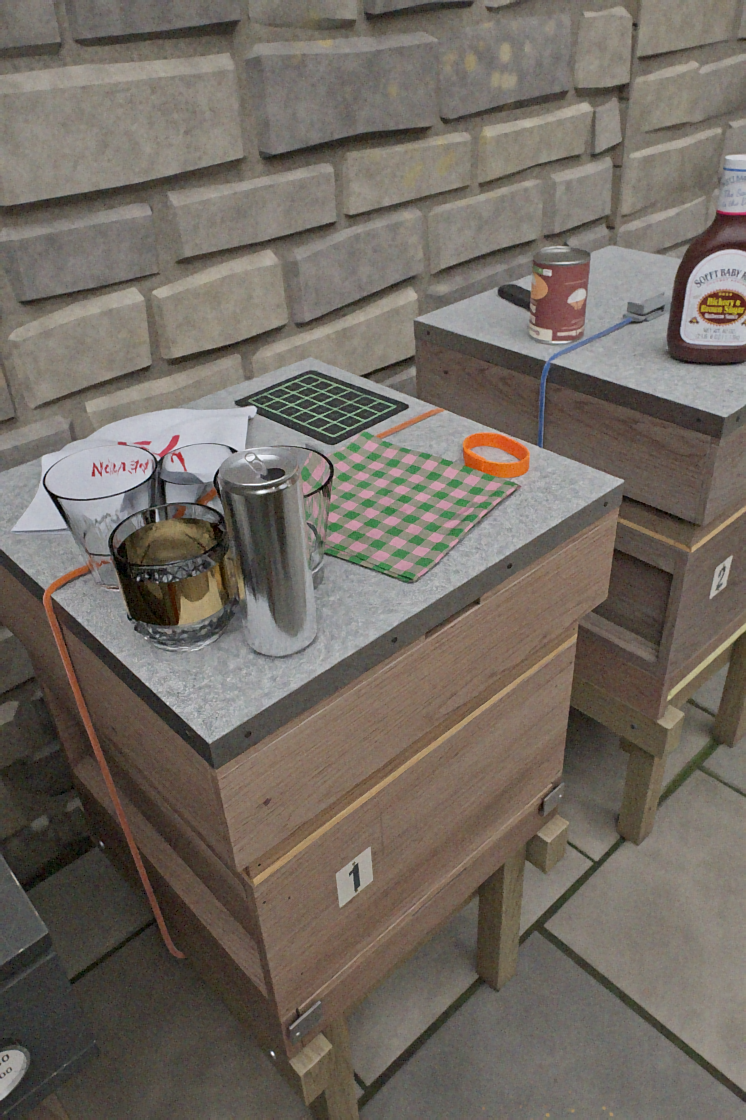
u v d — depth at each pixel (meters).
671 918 1.420
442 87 1.476
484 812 1.013
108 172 1.132
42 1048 0.624
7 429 1.195
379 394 1.075
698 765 1.684
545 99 1.653
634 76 1.777
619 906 1.442
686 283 1.062
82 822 1.567
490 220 1.658
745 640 1.578
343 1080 1.069
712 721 1.774
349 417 1.024
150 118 1.144
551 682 0.998
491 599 0.796
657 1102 1.196
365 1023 1.301
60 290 1.155
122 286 1.227
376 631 0.701
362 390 1.087
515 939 1.291
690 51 1.873
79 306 1.191
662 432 1.060
